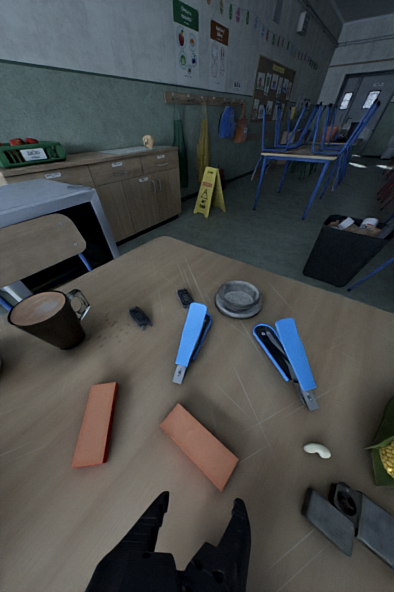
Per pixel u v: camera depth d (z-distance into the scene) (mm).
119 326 382
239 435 248
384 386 291
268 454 234
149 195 2026
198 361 325
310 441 242
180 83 2208
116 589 84
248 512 199
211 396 283
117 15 1537
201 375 307
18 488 215
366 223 1296
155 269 526
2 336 368
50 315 273
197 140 2815
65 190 816
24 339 362
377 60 5110
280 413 266
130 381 301
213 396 283
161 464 228
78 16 1377
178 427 246
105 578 92
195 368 315
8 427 258
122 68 1718
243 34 2617
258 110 3705
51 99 1455
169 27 1868
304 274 1622
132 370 314
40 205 684
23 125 1401
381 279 1582
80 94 1572
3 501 207
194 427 245
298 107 5160
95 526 194
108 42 1566
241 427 254
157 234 2258
